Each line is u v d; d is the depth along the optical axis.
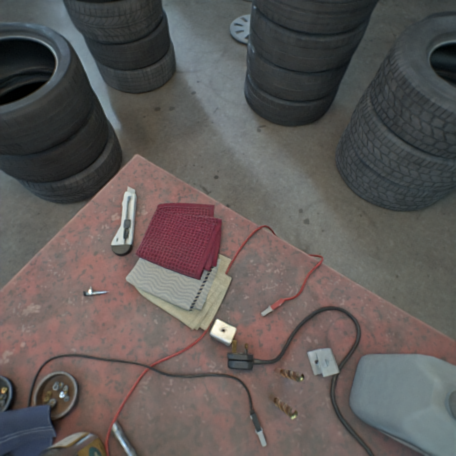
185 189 0.671
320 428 0.476
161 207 0.642
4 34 1.280
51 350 0.520
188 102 2.011
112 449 0.459
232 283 0.578
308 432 0.473
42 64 1.471
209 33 2.347
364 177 1.563
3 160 1.273
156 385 0.499
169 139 1.866
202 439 0.467
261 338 0.534
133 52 1.753
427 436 0.330
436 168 1.279
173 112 1.968
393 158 1.341
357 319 0.551
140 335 0.533
